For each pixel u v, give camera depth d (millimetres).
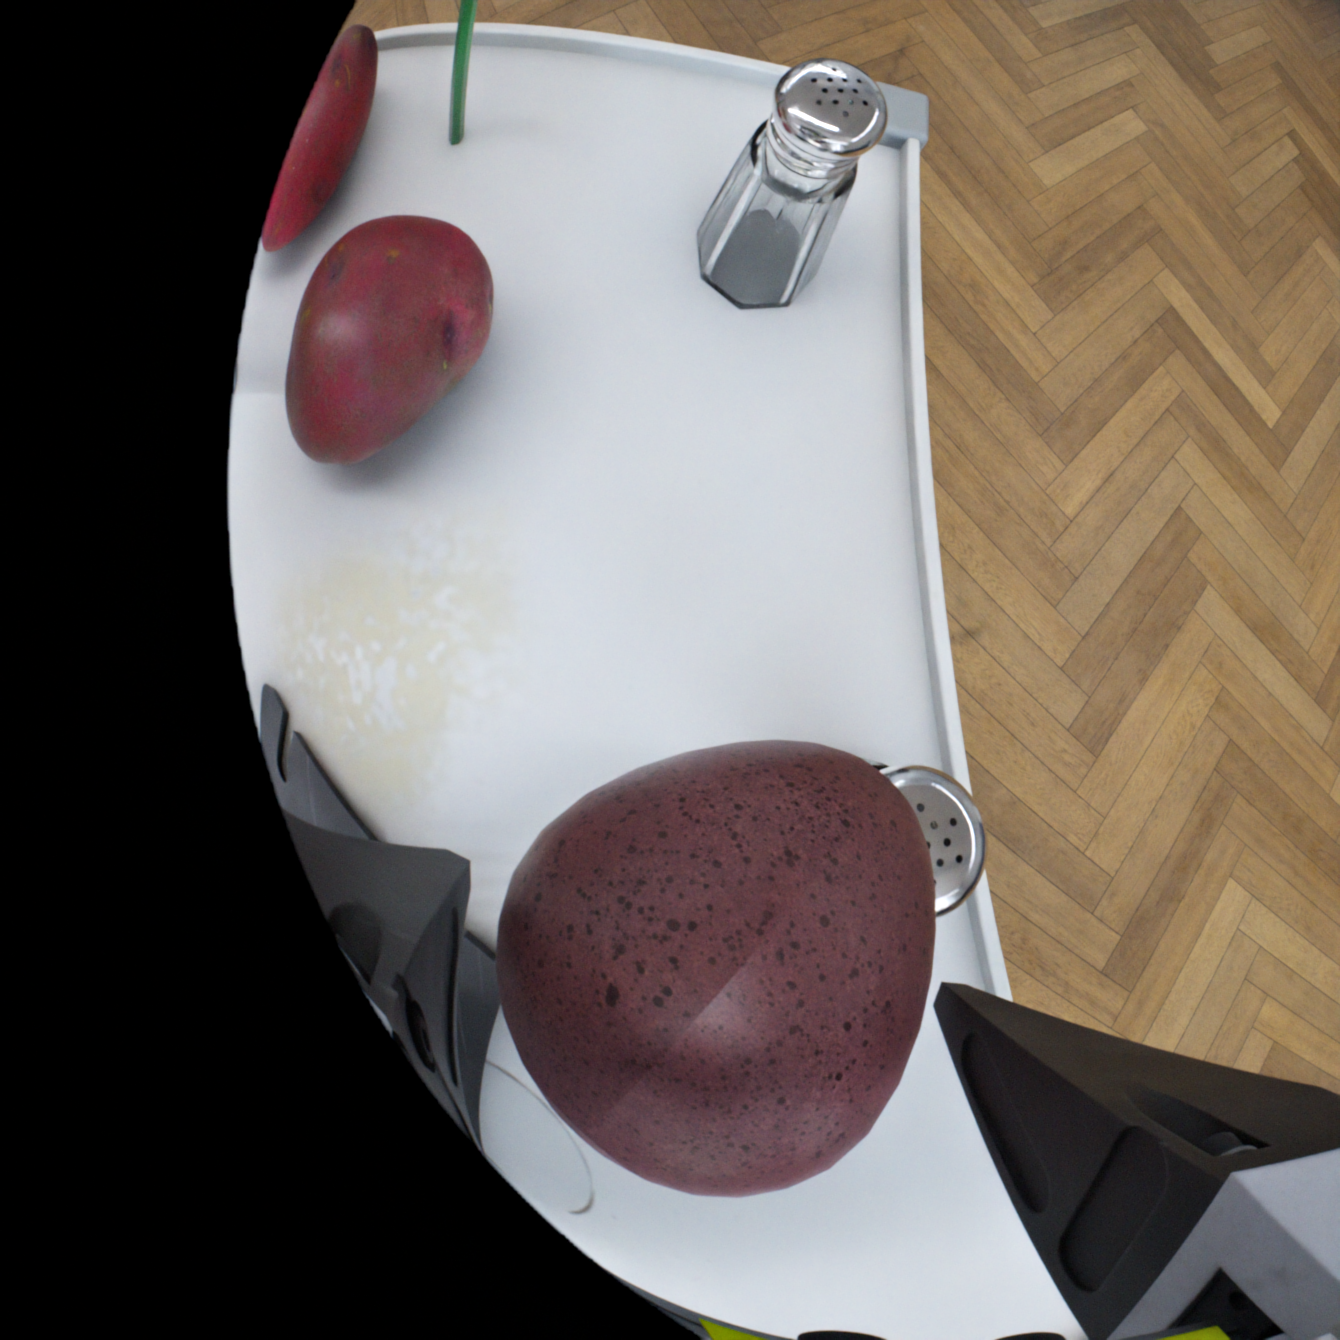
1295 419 1901
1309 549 1796
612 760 193
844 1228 174
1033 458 1376
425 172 174
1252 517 1702
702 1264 126
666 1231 126
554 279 213
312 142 91
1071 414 1460
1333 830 1589
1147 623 1436
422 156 172
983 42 1576
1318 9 2816
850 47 1333
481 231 193
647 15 1036
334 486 138
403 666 148
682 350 244
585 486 209
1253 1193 52
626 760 196
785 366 270
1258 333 1905
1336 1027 1426
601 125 233
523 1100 118
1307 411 1942
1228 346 1816
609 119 236
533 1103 120
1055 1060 81
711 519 238
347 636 133
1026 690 1235
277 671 98
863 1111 73
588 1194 112
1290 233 2138
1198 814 1380
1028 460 1368
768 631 241
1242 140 2128
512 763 168
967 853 173
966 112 1490
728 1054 61
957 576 1214
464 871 60
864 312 299
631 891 66
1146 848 1287
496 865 153
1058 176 1613
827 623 256
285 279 115
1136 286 1673
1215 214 1936
